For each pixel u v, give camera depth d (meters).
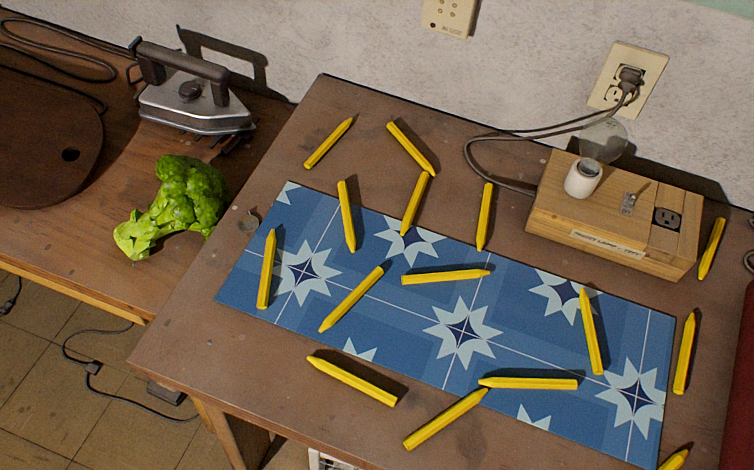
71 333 1.697
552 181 0.915
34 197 1.007
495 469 0.739
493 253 0.909
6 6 1.284
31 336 1.685
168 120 1.108
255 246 0.885
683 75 0.860
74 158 1.078
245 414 0.768
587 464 0.749
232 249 0.882
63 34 1.249
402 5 0.938
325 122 1.030
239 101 1.102
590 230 0.880
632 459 0.754
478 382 0.789
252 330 0.816
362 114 1.046
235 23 1.089
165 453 1.541
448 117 1.056
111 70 1.195
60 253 0.973
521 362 0.814
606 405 0.790
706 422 0.789
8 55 1.206
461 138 1.031
